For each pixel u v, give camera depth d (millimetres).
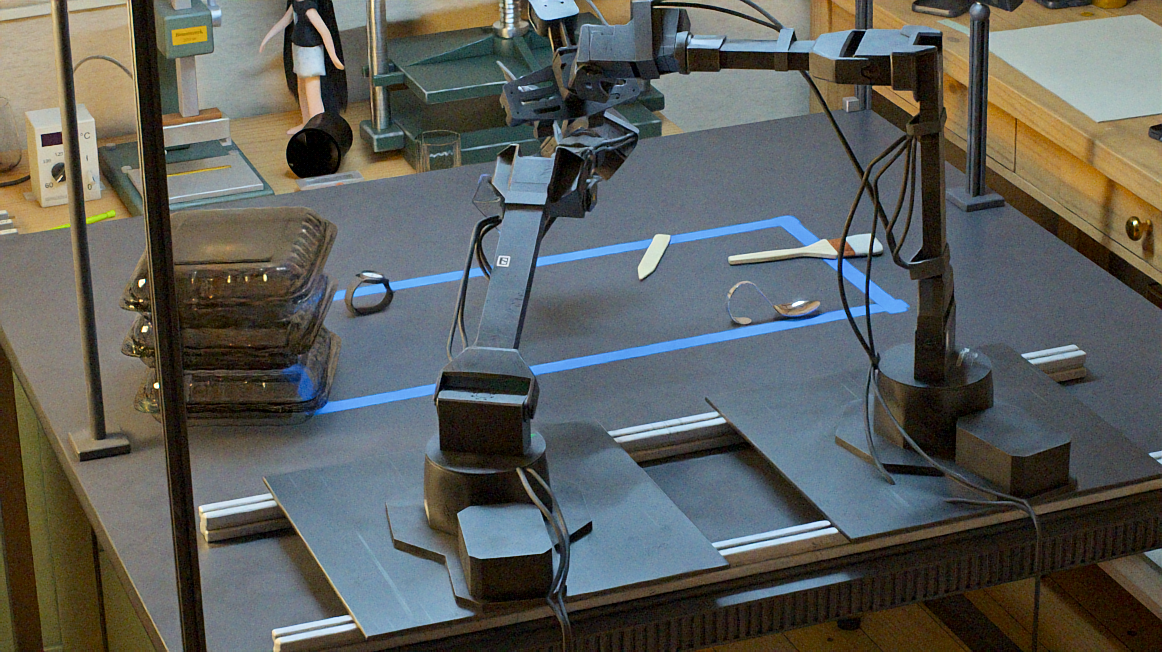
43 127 4288
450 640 2912
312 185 4314
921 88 3061
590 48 3137
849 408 3278
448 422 3020
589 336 3593
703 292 3711
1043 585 4746
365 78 4740
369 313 3674
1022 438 3092
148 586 3027
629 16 4865
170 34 4185
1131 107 4140
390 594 2926
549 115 3235
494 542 2906
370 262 3829
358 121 4650
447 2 4743
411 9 4725
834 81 3054
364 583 2948
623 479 3150
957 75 4388
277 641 2861
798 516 3140
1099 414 3353
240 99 4677
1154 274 4002
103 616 4323
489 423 3010
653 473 3244
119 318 3678
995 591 4733
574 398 3429
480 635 2920
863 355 3521
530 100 3258
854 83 3049
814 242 3856
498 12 4780
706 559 2978
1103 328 3577
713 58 3105
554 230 3917
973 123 3922
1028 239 3849
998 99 4275
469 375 3029
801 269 3773
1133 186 3943
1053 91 4209
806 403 3314
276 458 3300
